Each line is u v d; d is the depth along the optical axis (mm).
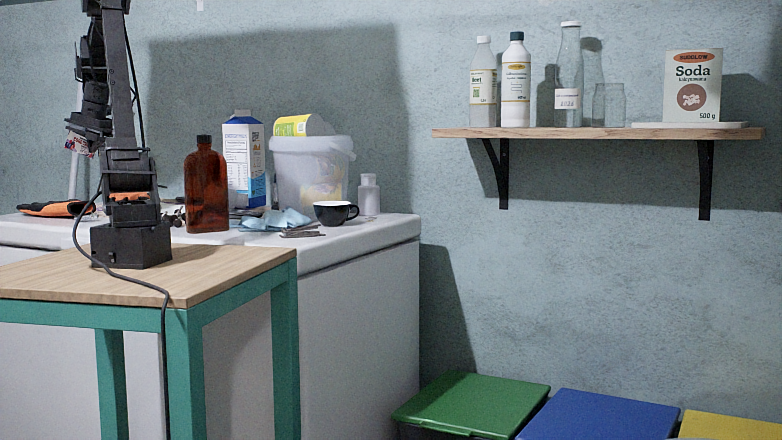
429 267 2059
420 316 2093
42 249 1833
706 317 1741
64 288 1086
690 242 1736
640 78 1739
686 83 1577
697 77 1568
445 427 1653
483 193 1957
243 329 1539
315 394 1537
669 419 1681
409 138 2036
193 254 1344
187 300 1025
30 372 1880
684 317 1764
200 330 1062
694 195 1718
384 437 1822
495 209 1947
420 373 2117
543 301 1920
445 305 2052
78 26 2563
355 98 2098
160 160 2471
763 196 1653
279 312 1390
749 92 1639
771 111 1624
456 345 2052
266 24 2204
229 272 1187
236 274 1171
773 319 1676
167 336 1039
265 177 2280
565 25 1715
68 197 2531
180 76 2383
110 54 1304
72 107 2630
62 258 1316
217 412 1603
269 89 2230
